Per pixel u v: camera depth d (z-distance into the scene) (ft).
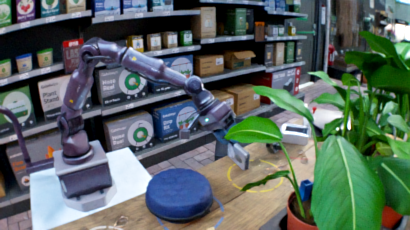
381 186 0.757
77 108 2.476
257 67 9.490
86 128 7.276
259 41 8.919
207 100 2.276
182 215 1.905
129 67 2.187
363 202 0.734
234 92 9.379
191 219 1.937
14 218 4.748
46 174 3.378
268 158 2.962
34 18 4.427
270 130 1.760
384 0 25.643
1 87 5.163
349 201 0.742
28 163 2.550
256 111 9.941
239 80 10.939
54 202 2.829
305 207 1.716
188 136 2.260
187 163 7.577
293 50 10.908
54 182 3.221
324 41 15.631
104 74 6.102
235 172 2.724
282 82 10.729
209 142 8.687
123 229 1.930
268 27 10.020
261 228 1.742
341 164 0.825
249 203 2.260
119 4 5.710
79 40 5.114
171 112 7.522
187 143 8.059
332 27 16.000
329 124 1.771
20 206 4.937
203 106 2.283
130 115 7.120
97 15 5.460
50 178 3.297
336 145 0.885
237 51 9.886
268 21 11.119
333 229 0.693
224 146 5.722
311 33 14.358
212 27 7.681
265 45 9.623
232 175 2.675
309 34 14.228
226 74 8.476
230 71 8.847
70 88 2.322
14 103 4.666
